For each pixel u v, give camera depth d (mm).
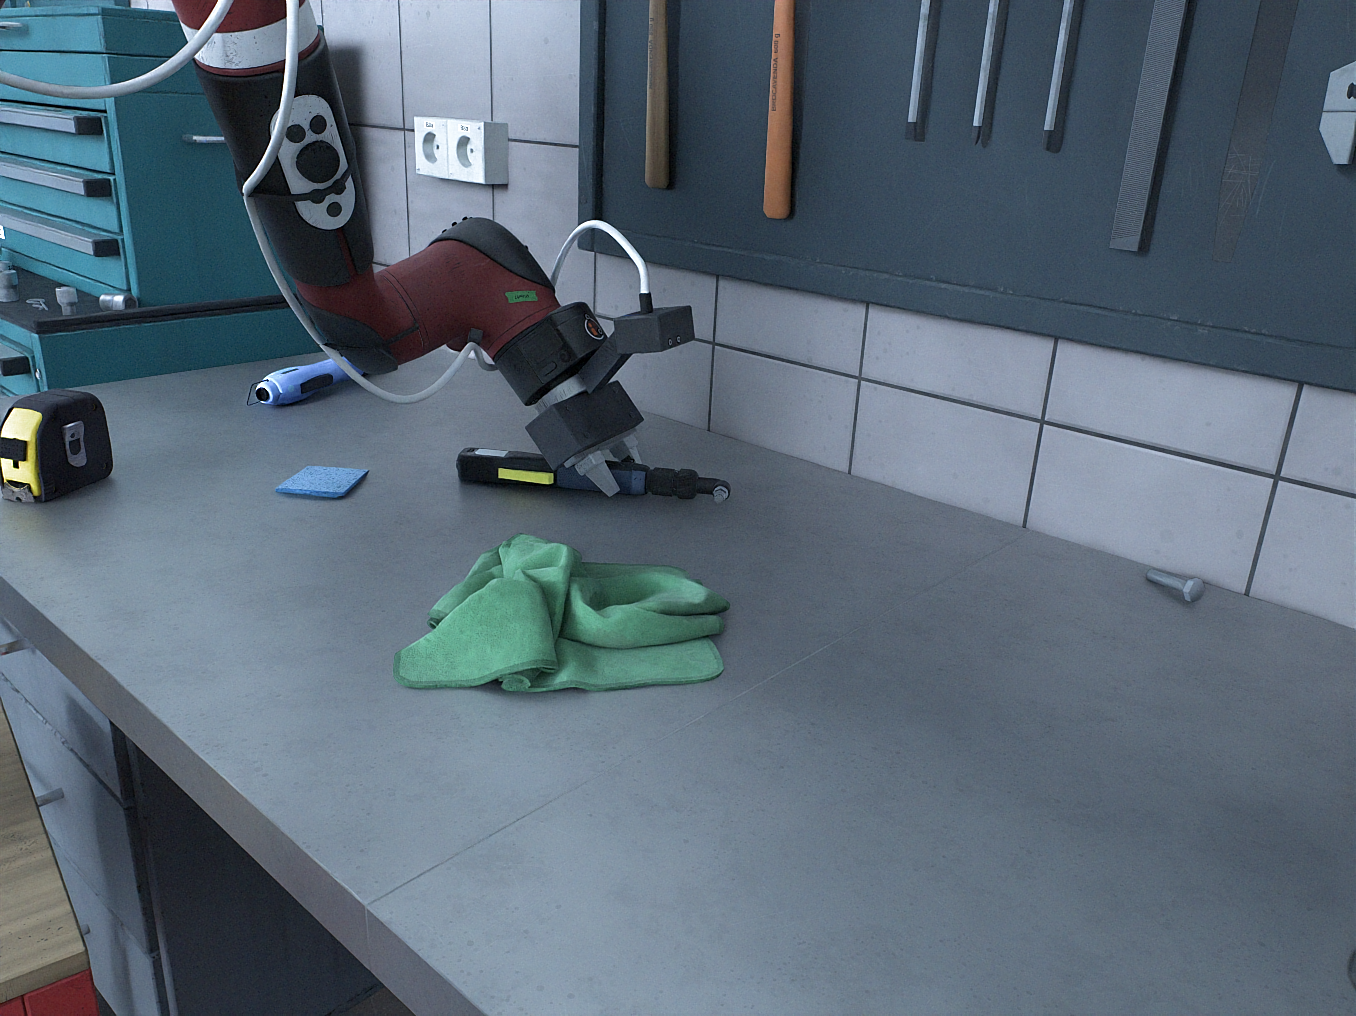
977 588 862
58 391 961
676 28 1135
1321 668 763
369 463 1071
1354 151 758
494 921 490
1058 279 923
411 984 482
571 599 729
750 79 1088
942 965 479
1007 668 739
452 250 976
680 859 537
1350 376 780
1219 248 832
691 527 954
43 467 922
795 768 615
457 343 1023
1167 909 520
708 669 712
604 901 506
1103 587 876
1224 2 791
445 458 1097
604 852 539
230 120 765
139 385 1294
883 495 1059
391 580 821
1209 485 894
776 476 1097
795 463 1139
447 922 488
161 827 879
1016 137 918
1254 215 810
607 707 666
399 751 611
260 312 1492
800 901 513
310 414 1218
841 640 766
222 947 957
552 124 1318
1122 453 937
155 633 725
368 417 1218
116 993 1034
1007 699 700
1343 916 522
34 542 854
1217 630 812
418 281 955
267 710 644
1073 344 944
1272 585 879
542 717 652
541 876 520
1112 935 502
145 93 1336
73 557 831
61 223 1499
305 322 910
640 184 1222
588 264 1333
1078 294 914
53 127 1364
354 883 509
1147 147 830
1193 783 621
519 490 1020
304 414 1217
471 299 976
